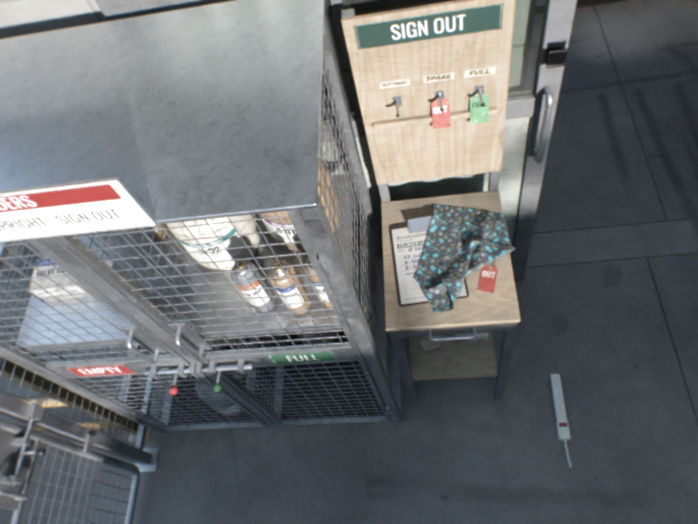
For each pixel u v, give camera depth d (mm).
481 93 1542
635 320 2607
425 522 2343
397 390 2635
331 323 1606
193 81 1244
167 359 1842
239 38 1290
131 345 1606
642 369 2494
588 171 3055
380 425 2574
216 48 1287
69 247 1219
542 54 1593
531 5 1546
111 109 1245
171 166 1125
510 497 2334
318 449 2570
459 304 1788
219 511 2511
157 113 1212
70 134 1228
